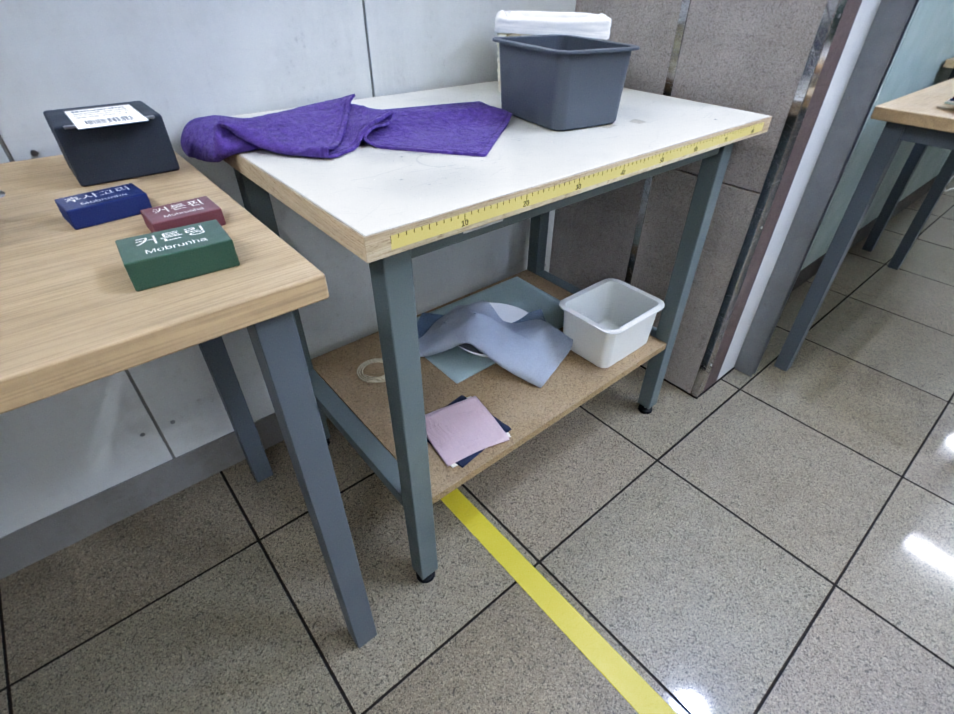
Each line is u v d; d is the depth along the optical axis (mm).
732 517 1184
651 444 1363
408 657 931
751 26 1037
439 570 1066
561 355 1234
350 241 535
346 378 1159
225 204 620
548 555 1100
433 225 557
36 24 709
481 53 1197
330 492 683
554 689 894
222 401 1101
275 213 1054
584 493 1231
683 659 937
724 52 1093
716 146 893
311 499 665
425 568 1004
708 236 1285
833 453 1349
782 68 1024
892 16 1035
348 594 830
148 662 916
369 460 972
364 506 1189
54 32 724
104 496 1095
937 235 2514
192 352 1077
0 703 861
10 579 1034
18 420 924
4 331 401
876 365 1660
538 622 985
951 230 2568
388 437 1016
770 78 1047
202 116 890
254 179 705
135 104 714
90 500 1079
